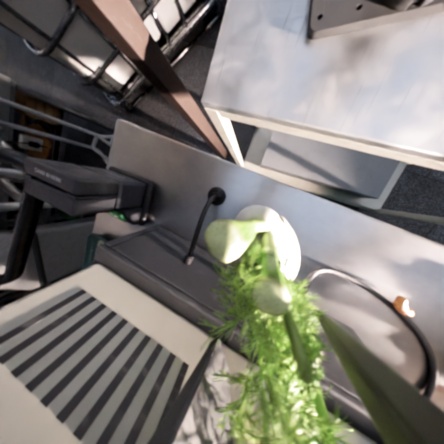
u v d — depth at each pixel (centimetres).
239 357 11.7
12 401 6.4
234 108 20.7
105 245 15.5
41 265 85.1
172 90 34.8
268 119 20.3
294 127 20.1
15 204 38.6
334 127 18.0
